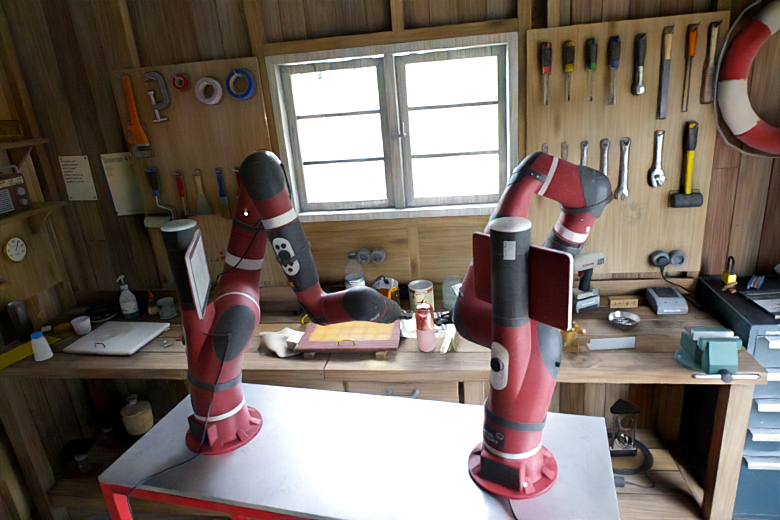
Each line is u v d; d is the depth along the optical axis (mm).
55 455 2528
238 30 2105
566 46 1875
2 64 2247
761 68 1889
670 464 2137
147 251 2513
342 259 2330
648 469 2117
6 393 2110
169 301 2328
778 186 2014
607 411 2455
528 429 1117
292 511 1162
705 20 1809
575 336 1765
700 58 1851
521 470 1134
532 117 1999
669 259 2073
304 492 1210
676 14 1870
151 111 2208
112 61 2222
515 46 1936
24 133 2343
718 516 1821
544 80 1948
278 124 2164
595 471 1198
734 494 1782
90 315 2354
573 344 1787
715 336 1569
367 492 1194
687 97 1876
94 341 2117
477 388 1784
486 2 1951
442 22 1988
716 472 1768
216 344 1306
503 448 1145
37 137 2367
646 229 2081
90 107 2305
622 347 1779
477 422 1401
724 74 1806
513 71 1967
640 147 1980
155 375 1921
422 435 1368
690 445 2250
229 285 1459
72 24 2190
